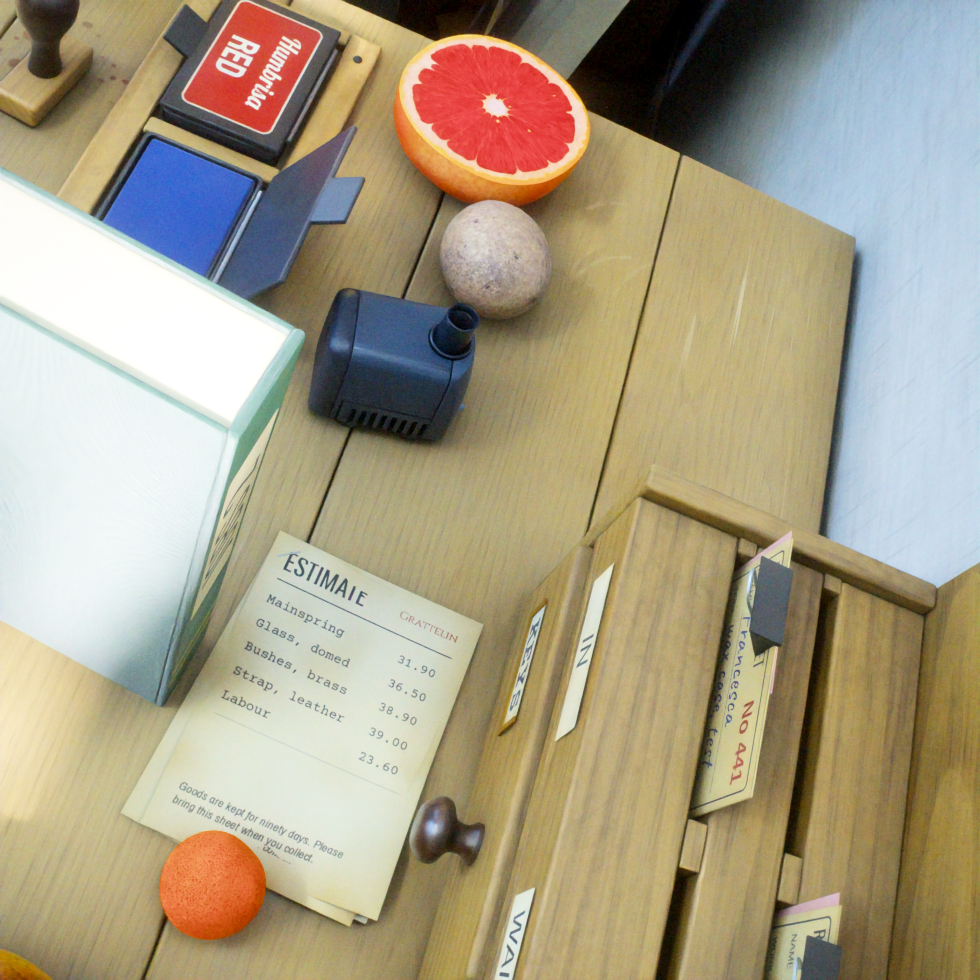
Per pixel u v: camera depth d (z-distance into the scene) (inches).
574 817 16.44
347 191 22.32
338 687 21.51
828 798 17.81
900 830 17.96
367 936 19.86
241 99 25.72
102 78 25.71
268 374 12.68
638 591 18.31
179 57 26.23
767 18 52.62
